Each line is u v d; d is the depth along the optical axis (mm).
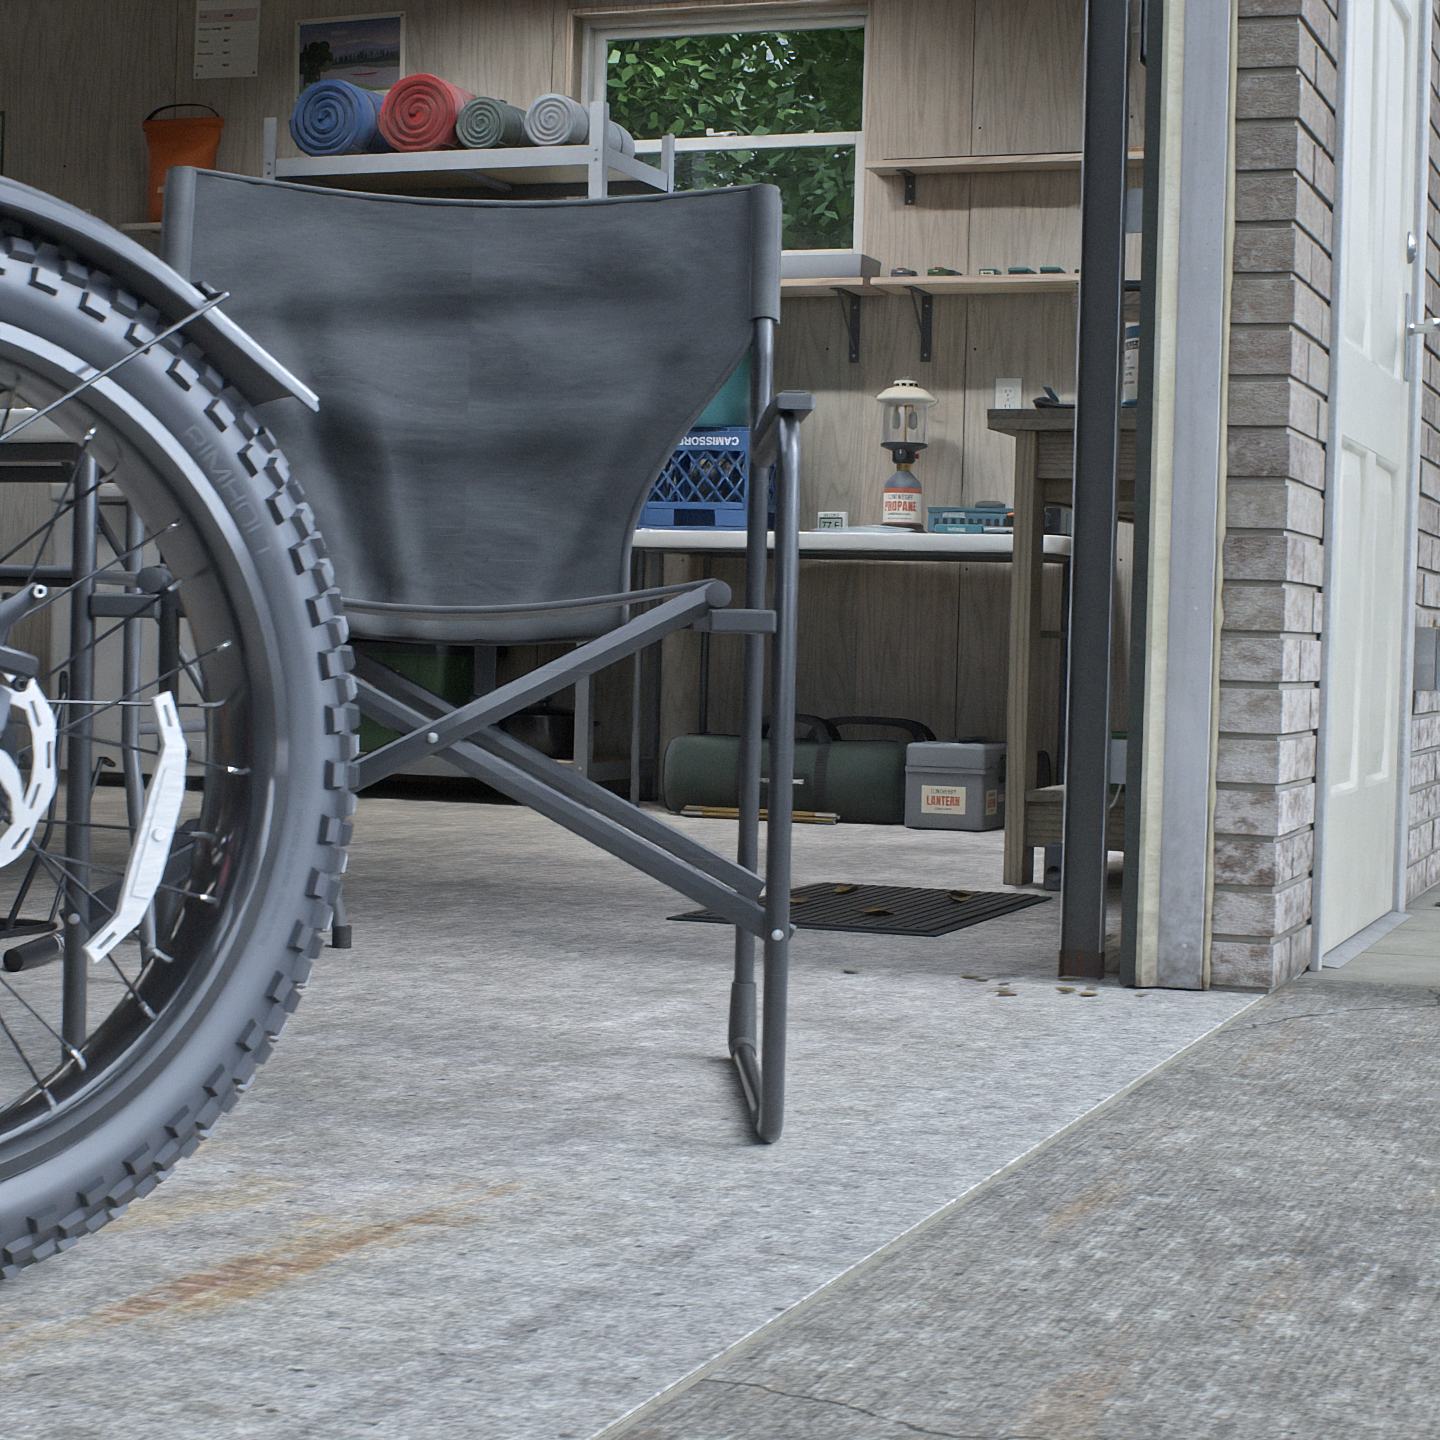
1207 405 3693
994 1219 2208
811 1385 1700
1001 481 7358
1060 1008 3509
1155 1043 3218
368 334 2970
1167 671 3720
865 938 4280
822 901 4751
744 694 2975
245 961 1954
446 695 7492
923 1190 2318
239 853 1961
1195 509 3702
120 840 5805
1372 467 4452
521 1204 2219
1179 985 3723
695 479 7661
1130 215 3786
